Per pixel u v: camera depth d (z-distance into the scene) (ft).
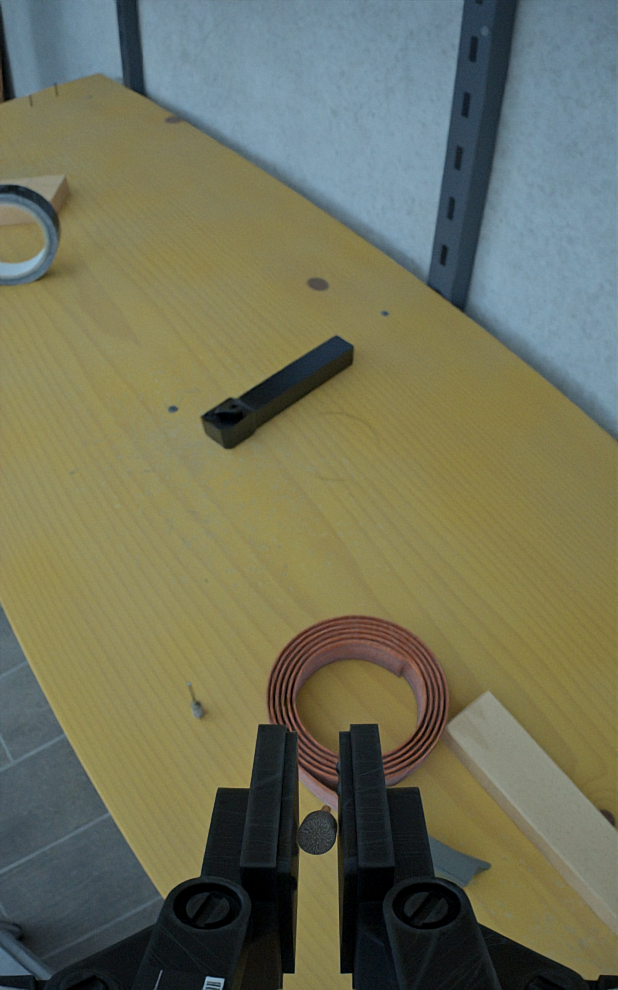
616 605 1.462
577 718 1.304
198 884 0.292
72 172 2.639
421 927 0.269
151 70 3.161
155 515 1.592
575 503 1.633
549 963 0.251
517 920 1.061
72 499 1.615
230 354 1.924
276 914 0.294
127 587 1.477
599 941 1.022
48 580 1.480
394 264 2.207
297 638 1.334
